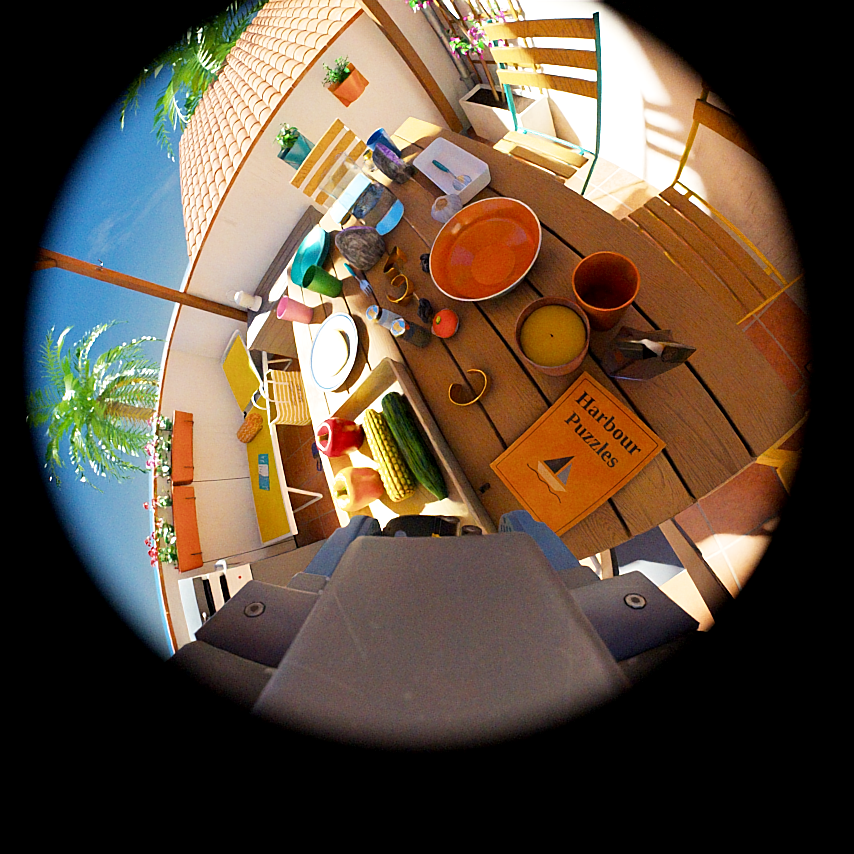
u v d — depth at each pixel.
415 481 0.411
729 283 0.350
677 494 0.203
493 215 0.388
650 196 0.804
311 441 1.869
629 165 0.836
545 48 0.397
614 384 0.290
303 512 1.786
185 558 1.031
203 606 0.738
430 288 0.485
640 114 0.583
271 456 1.618
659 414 0.236
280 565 1.111
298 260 0.847
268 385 1.797
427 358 0.457
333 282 0.649
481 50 0.910
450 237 0.424
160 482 1.282
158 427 1.465
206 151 2.816
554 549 0.060
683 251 0.419
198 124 3.282
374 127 1.338
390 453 0.412
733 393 0.185
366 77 1.069
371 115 1.268
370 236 0.540
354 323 0.577
